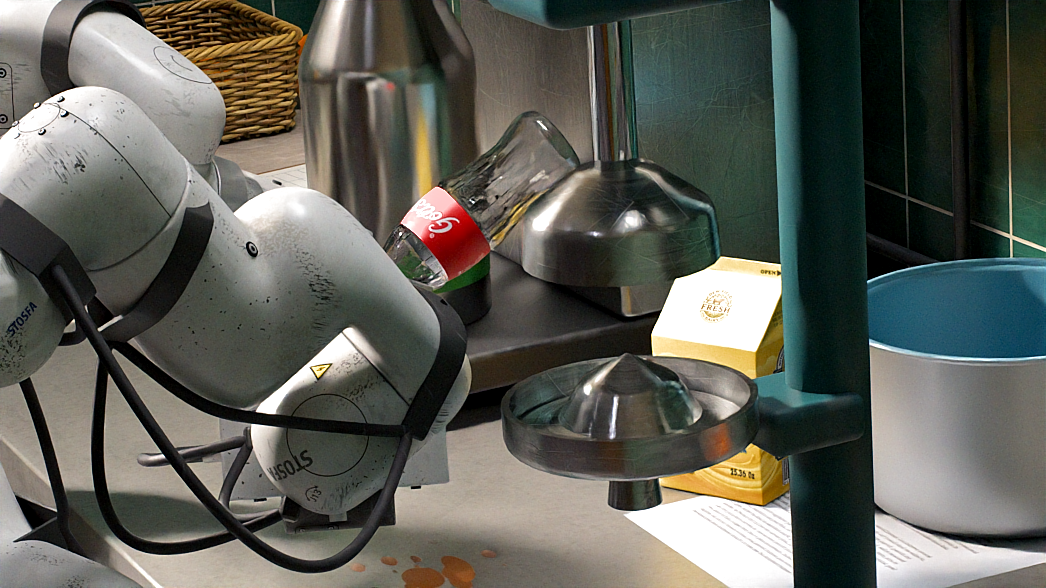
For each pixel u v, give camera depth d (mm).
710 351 1886
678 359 1540
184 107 1654
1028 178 2045
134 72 1654
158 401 2173
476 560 1843
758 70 2143
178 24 3070
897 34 2160
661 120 2118
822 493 1536
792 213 1499
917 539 1828
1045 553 1794
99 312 1516
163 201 1452
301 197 1524
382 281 1534
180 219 1461
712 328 1891
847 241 1498
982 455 1787
